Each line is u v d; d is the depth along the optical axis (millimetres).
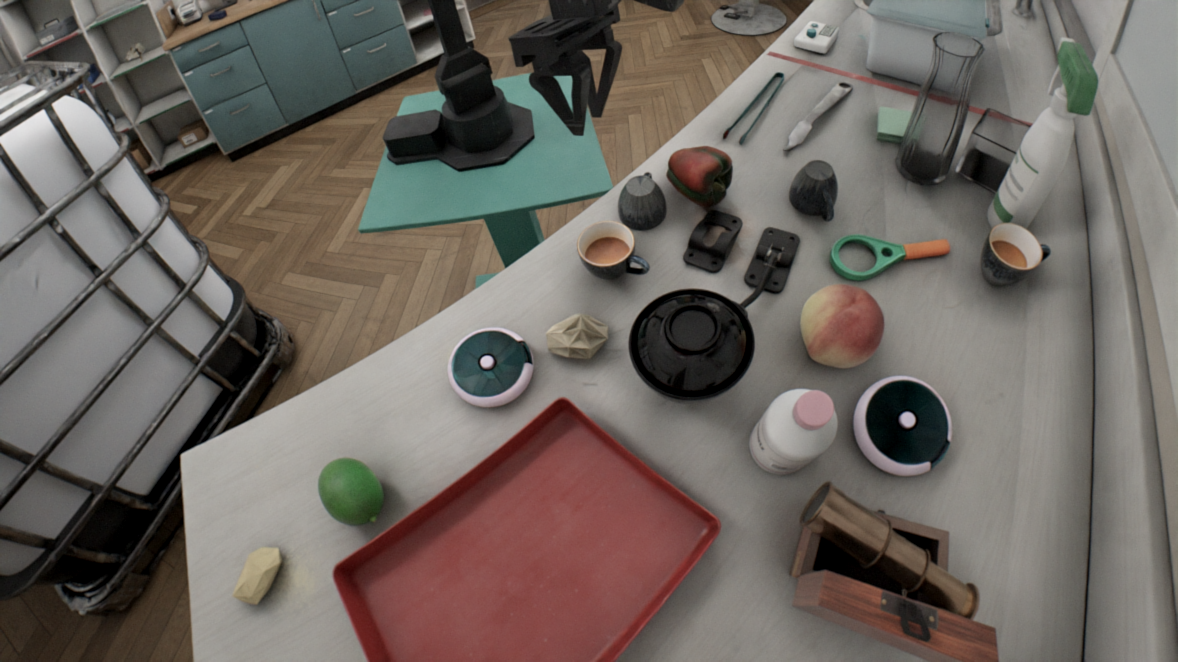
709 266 423
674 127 2008
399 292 1339
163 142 2271
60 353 438
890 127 527
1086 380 151
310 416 293
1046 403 156
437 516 210
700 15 3125
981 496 128
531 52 331
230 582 132
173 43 1847
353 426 288
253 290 1329
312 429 280
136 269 685
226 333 853
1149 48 233
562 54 349
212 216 1756
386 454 263
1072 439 124
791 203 477
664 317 304
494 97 788
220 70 2066
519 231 869
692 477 224
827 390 260
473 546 187
